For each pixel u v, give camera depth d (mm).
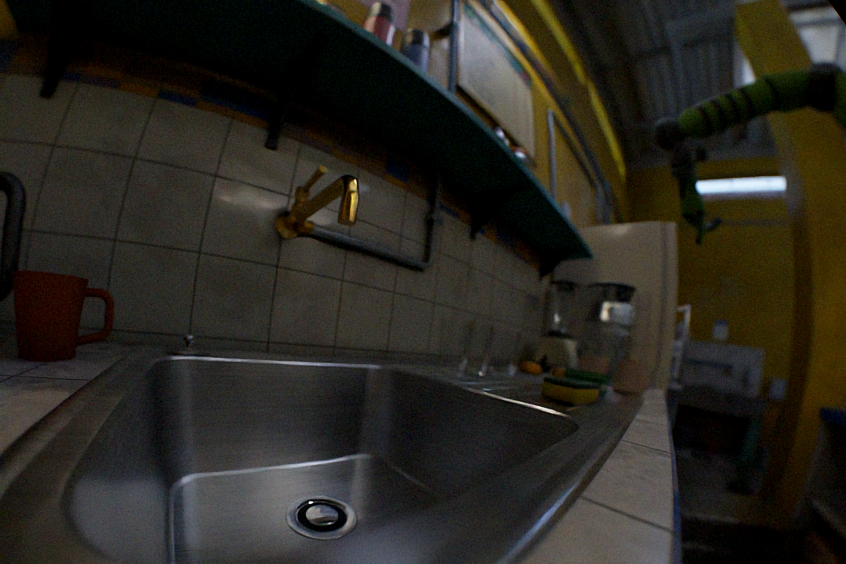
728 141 1959
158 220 387
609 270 1075
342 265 611
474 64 792
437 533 81
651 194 3177
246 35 305
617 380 580
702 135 316
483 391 376
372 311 675
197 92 368
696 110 295
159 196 379
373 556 68
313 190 544
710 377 2584
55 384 142
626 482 120
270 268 520
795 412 787
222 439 372
